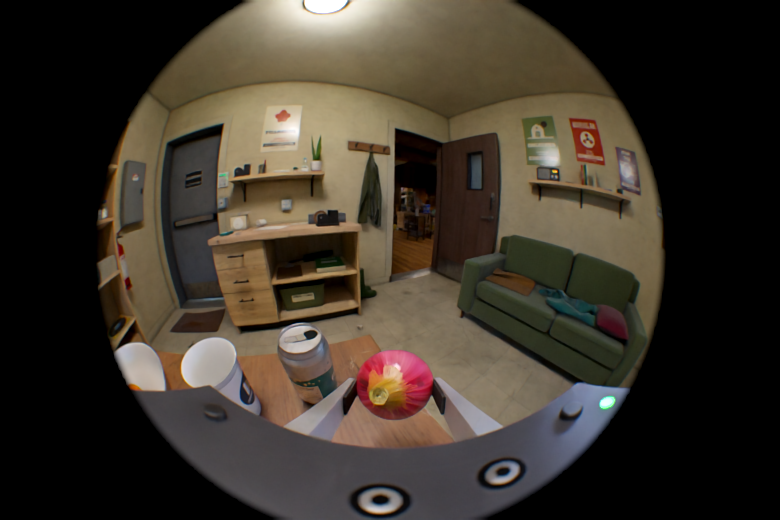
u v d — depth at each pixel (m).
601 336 0.334
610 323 0.296
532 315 0.842
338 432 0.140
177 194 0.972
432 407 0.692
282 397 0.177
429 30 0.507
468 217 2.059
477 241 1.983
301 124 1.380
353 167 1.767
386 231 2.148
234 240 0.928
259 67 0.707
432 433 0.138
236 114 0.994
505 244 1.568
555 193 1.078
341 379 0.234
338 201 1.799
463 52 0.683
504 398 0.624
